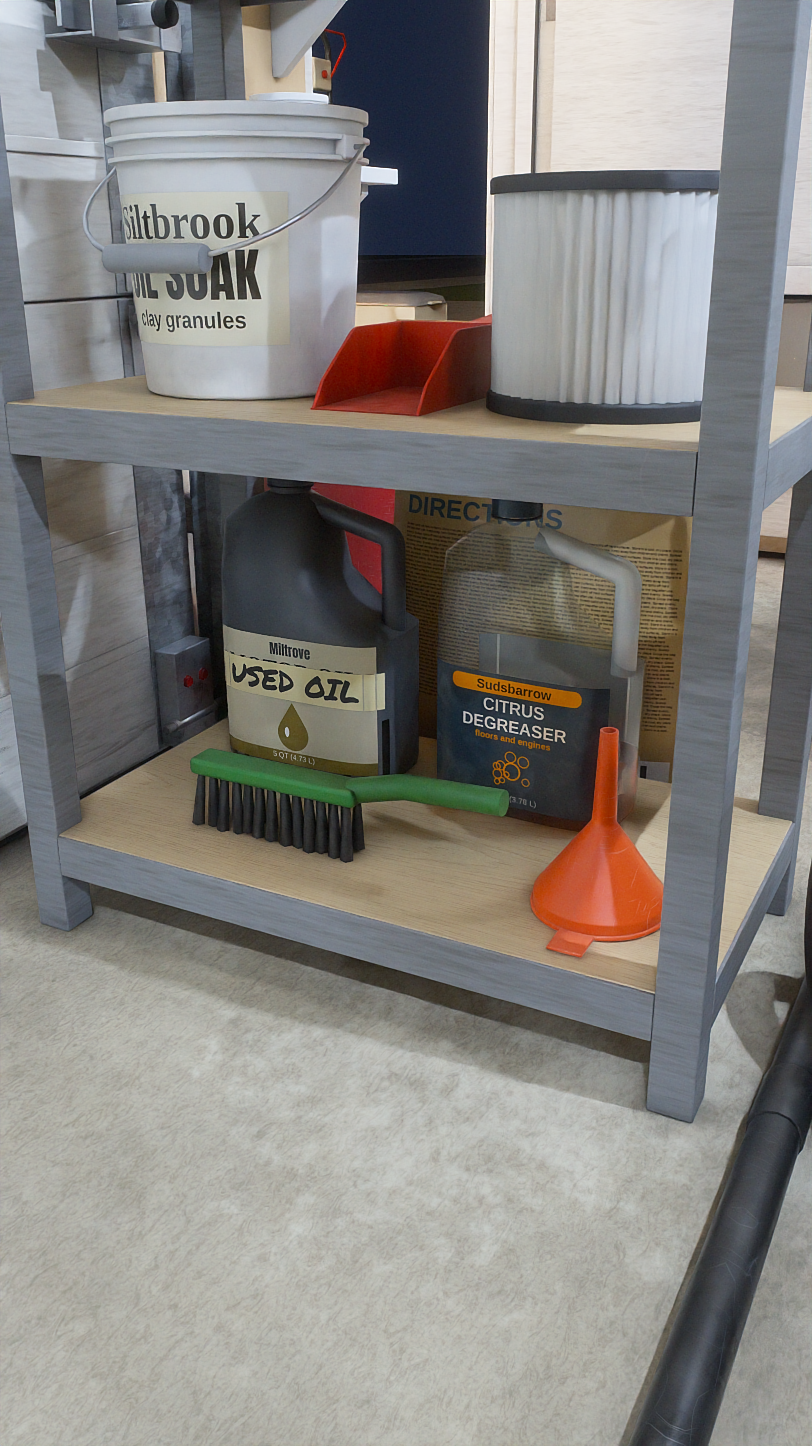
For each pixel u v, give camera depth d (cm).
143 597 141.8
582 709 105.6
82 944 112.2
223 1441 65.8
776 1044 97.7
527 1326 72.6
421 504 128.0
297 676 117.5
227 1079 94.1
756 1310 73.6
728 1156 85.9
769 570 235.1
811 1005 89.8
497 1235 79.2
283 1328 72.6
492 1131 88.4
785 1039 91.0
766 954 109.9
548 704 106.7
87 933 114.0
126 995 104.6
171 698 145.8
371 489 143.2
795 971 107.3
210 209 90.7
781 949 110.6
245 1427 66.6
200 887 104.2
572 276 81.4
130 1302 74.4
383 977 106.9
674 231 79.3
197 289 93.4
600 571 105.1
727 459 72.4
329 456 84.8
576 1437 65.9
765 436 72.9
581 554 105.6
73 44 119.0
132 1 117.9
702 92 220.6
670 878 83.2
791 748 110.1
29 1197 82.6
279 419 86.8
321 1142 87.5
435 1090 92.7
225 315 93.8
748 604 76.5
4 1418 67.2
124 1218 80.8
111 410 92.5
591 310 81.9
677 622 119.0
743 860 105.3
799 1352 70.8
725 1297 67.3
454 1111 90.5
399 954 96.5
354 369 95.9
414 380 102.5
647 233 79.7
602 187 78.2
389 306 425.4
